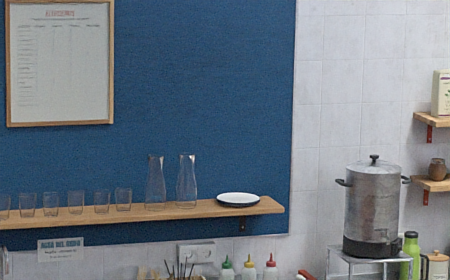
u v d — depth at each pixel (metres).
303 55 5.911
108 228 5.794
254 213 5.752
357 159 6.097
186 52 5.741
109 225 5.793
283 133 5.958
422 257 6.306
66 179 5.691
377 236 5.736
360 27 5.969
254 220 6.000
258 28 5.820
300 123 5.973
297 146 5.992
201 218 5.919
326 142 6.032
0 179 5.603
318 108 5.986
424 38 6.077
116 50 5.644
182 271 5.942
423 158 6.201
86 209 5.678
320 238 6.120
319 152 6.031
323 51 5.937
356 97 6.032
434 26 6.081
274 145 5.956
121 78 5.676
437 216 6.286
